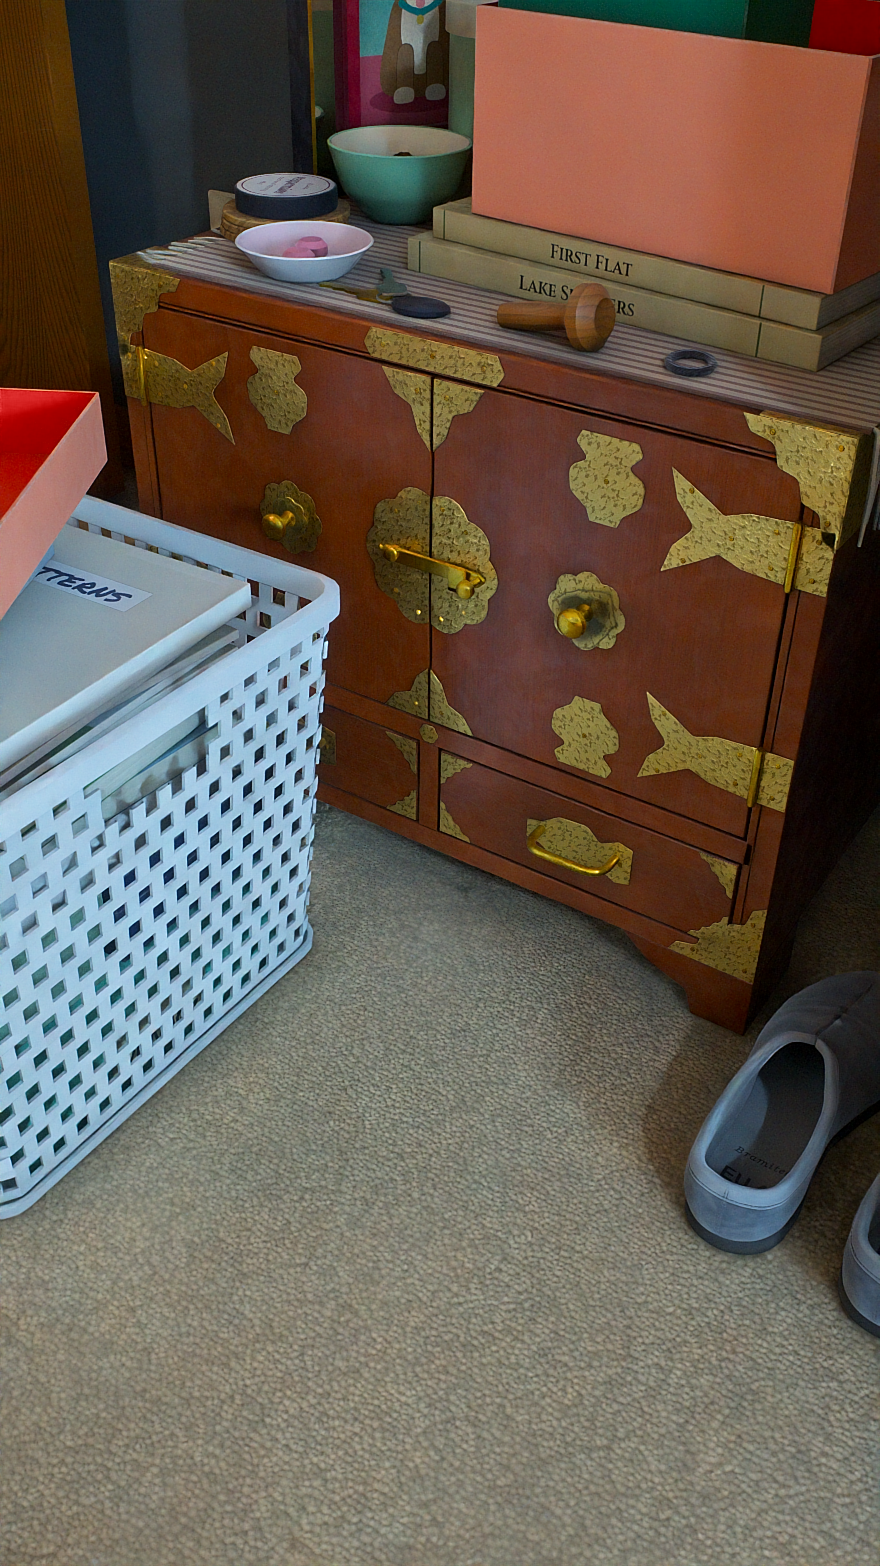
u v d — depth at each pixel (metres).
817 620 0.886
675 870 1.049
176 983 1.010
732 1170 0.973
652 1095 1.044
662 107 0.891
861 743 1.100
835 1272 0.925
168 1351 0.871
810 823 1.043
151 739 0.860
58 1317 0.889
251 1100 1.034
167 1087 1.043
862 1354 0.877
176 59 1.582
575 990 1.132
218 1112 1.025
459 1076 1.056
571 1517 0.793
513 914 1.205
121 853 0.892
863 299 0.921
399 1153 0.997
